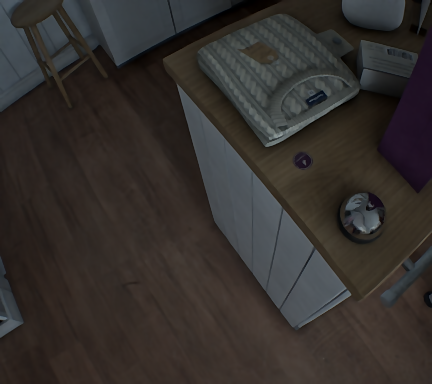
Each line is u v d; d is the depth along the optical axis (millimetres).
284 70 638
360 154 609
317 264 643
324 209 575
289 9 791
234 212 1059
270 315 1381
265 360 1307
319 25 758
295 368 1279
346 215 531
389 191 574
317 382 1242
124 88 1952
